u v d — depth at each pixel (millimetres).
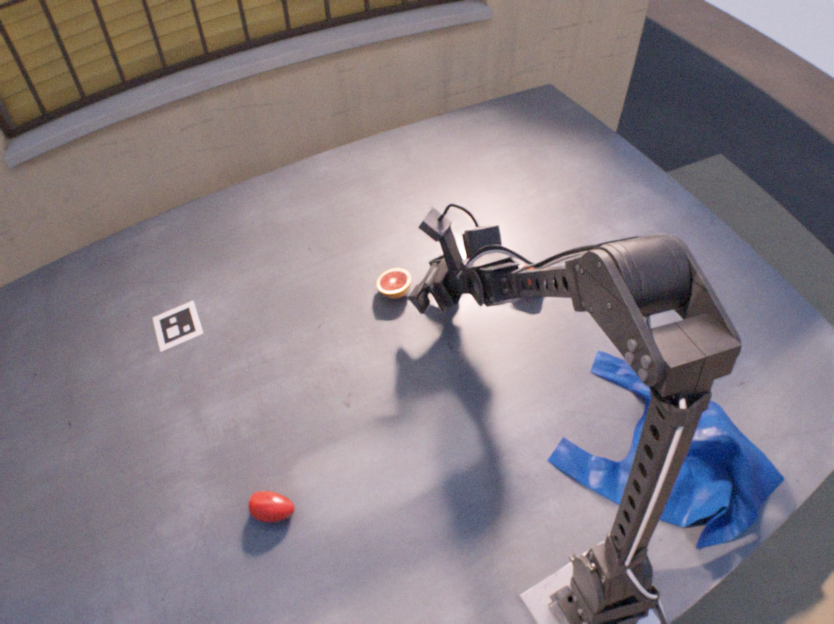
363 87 1526
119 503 798
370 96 1562
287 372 958
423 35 1477
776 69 3979
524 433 878
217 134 1416
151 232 1195
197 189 1516
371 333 1008
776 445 839
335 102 1522
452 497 814
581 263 443
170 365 968
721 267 1099
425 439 876
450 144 1369
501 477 832
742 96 3613
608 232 1165
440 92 1667
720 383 923
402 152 1351
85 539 755
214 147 1442
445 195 1244
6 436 864
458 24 1460
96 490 810
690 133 3250
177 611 696
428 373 953
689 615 1393
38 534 752
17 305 1067
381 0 1452
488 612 704
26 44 1052
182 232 1190
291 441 875
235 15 1292
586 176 1286
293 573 741
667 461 398
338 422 896
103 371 959
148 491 814
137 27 1180
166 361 973
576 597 615
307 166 1325
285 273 1104
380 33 1377
